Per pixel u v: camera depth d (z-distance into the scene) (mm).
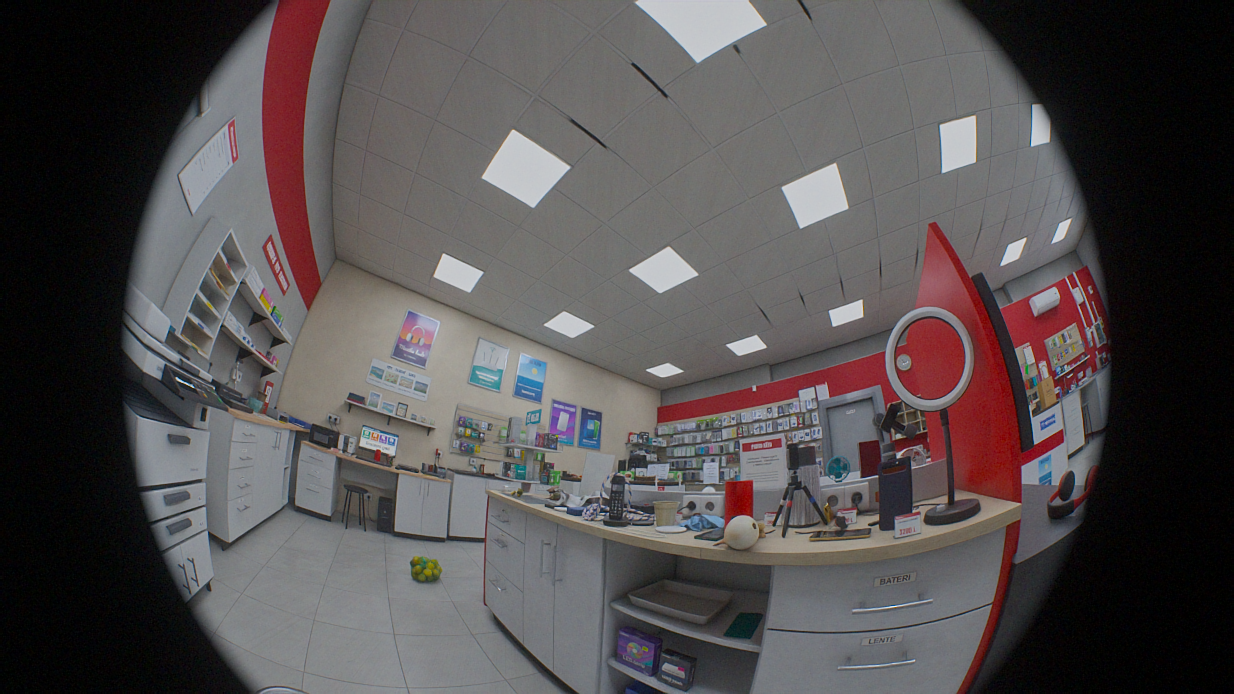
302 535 1003
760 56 914
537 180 1995
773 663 302
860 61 629
